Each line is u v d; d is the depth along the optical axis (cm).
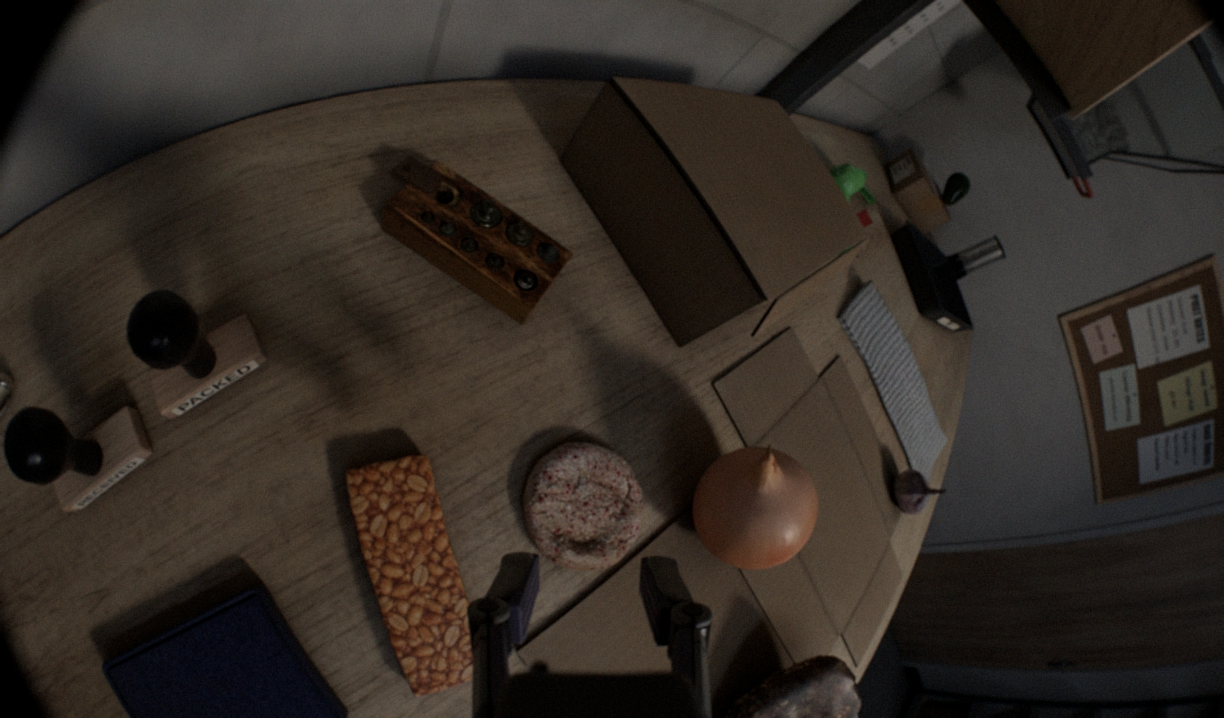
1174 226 44.5
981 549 128.6
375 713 13.6
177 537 10.8
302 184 18.1
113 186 10.1
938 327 73.2
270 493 14.3
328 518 15.6
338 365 17.7
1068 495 94.9
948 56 59.7
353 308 18.8
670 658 9.9
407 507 16.7
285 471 15.0
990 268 95.6
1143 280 57.8
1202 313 43.7
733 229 22.9
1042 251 80.7
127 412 9.6
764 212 25.7
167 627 9.0
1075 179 48.4
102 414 9.3
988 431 114.8
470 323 22.3
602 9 26.9
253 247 15.9
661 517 25.5
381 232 20.5
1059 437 93.8
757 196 25.9
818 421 37.0
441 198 21.5
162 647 8.0
